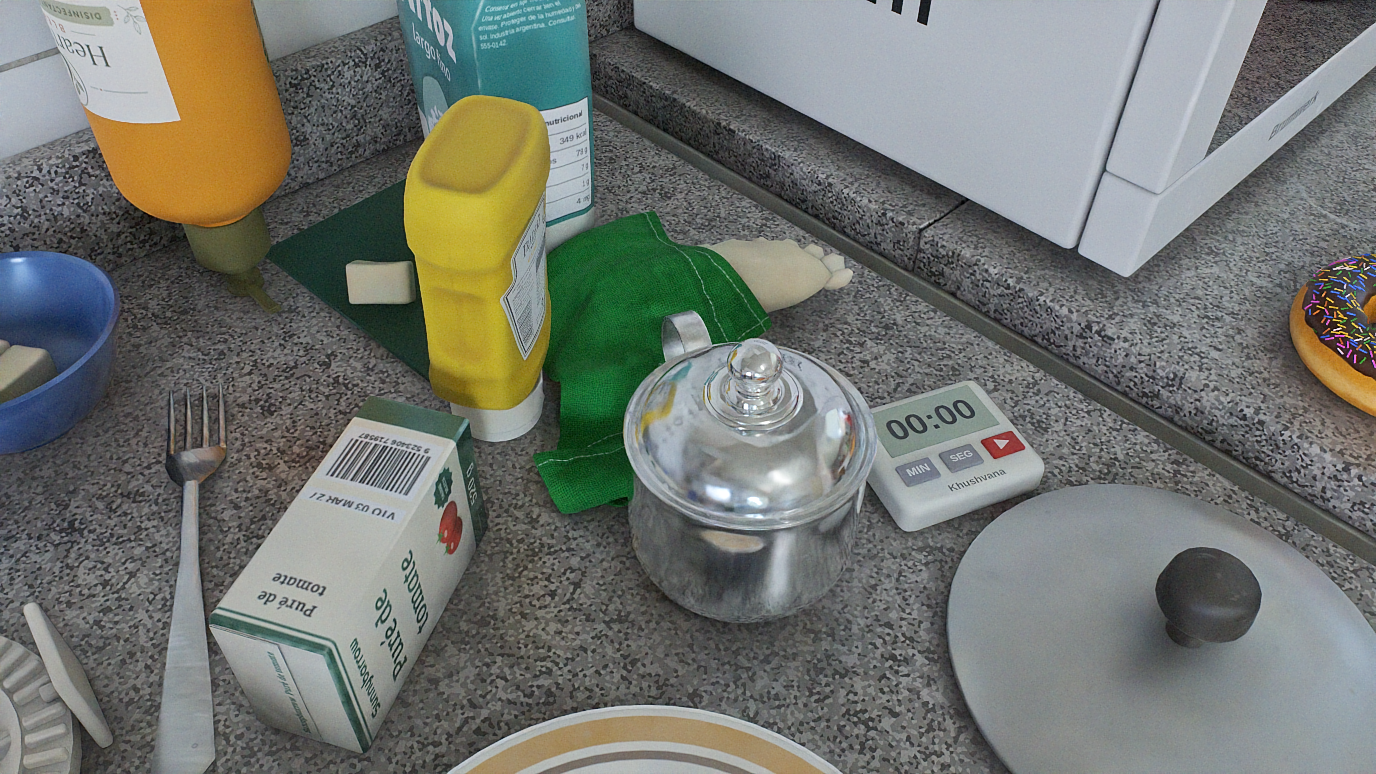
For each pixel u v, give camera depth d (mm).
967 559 427
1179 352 502
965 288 562
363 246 575
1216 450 499
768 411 362
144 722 381
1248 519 457
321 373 509
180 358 515
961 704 392
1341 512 465
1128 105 472
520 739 358
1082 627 391
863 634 413
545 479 450
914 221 572
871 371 518
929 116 555
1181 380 493
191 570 421
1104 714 368
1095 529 426
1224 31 429
